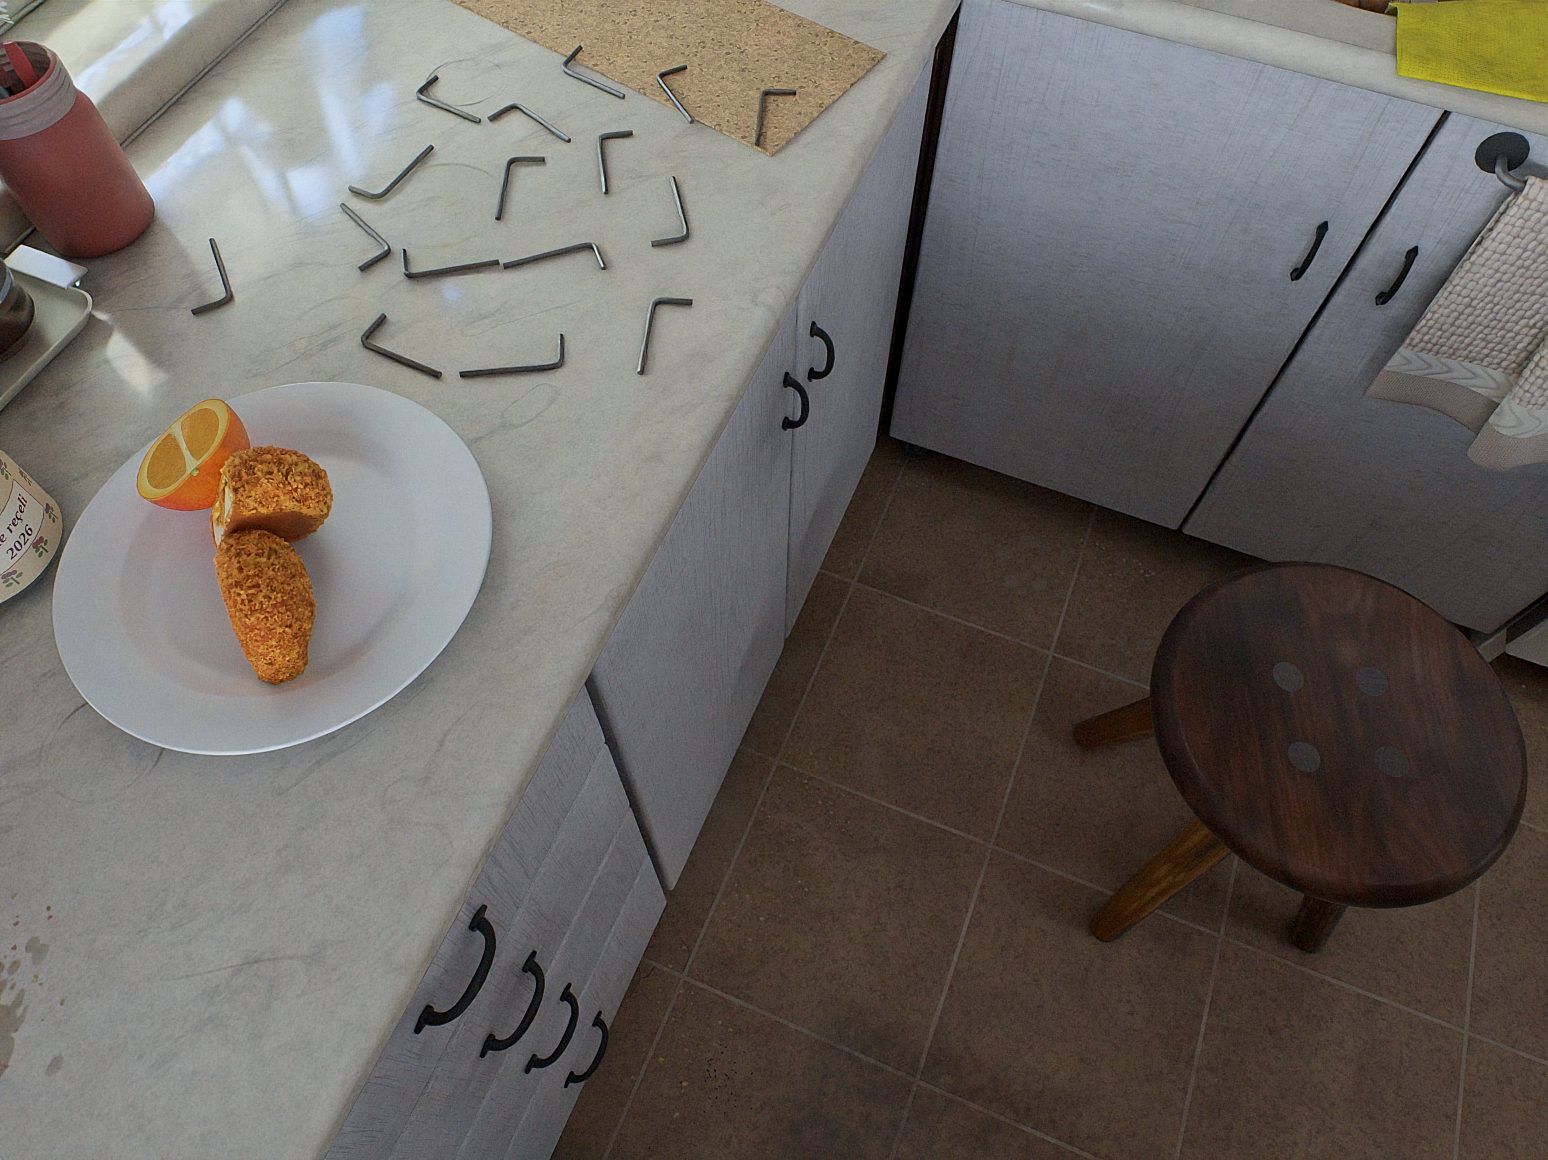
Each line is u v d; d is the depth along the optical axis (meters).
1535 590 1.414
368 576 0.643
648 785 1.006
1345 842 1.025
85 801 0.578
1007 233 1.280
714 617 1.026
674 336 0.752
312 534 0.658
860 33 0.937
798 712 1.572
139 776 0.585
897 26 0.942
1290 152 1.055
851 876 1.448
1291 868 1.010
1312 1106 1.301
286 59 0.920
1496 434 1.101
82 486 0.686
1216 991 1.371
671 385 0.729
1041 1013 1.358
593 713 0.762
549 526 0.670
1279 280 1.182
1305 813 1.042
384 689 0.588
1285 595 1.164
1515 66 0.913
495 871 0.679
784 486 1.127
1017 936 1.407
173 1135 0.495
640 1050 1.336
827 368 1.027
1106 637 1.635
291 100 0.890
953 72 1.132
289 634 0.583
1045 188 1.206
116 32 0.876
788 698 1.583
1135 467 1.534
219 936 0.542
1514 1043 1.336
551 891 0.817
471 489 0.657
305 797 0.580
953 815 1.492
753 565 1.116
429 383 0.730
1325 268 1.146
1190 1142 1.281
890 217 1.169
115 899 0.551
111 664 0.598
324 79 0.905
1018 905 1.428
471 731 0.600
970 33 1.087
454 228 0.809
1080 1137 1.285
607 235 0.804
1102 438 1.512
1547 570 1.375
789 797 1.505
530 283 0.779
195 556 0.650
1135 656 1.618
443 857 0.563
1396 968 1.384
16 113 0.687
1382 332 1.183
